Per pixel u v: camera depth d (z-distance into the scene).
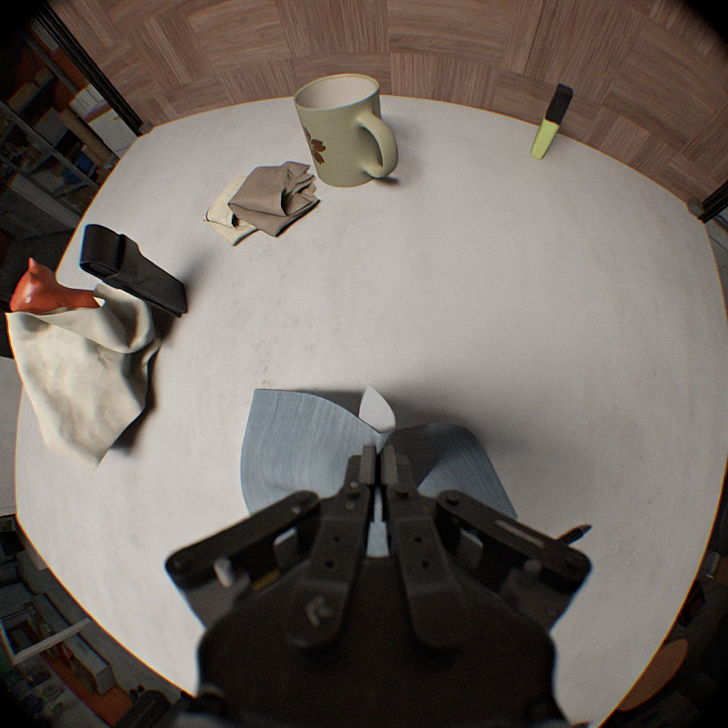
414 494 0.095
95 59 0.192
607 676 0.153
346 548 0.065
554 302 0.270
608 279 0.267
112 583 0.255
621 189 0.289
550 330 0.265
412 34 0.234
